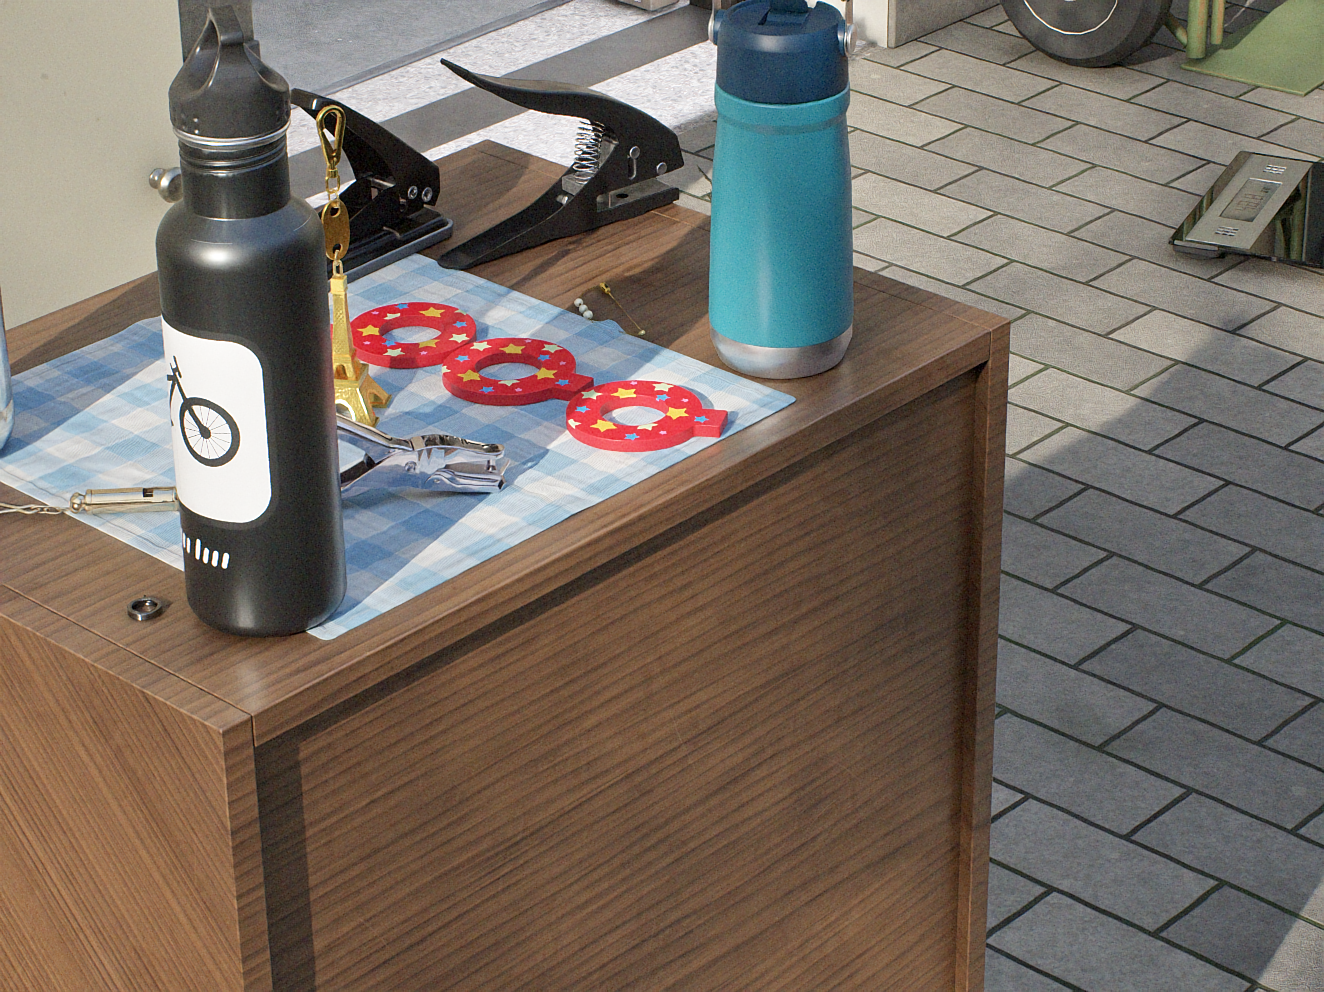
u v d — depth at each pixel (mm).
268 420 1463
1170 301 3804
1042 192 4088
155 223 3123
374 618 1537
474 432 1701
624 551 1625
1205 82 4410
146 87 3063
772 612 1750
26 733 1567
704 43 4561
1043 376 3636
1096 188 4097
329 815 1537
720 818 1773
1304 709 3025
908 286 1855
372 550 1592
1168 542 3303
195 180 1429
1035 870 2804
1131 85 4403
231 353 1446
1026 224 4002
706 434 1691
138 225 3108
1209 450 3477
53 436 1702
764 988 1857
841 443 1749
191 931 1529
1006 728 3002
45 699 1544
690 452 1678
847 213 1727
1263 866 2805
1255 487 3404
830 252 1723
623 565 1643
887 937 1937
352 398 1704
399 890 1592
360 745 1538
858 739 1849
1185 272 3874
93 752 1531
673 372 1760
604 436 1679
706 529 1685
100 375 1764
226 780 1465
